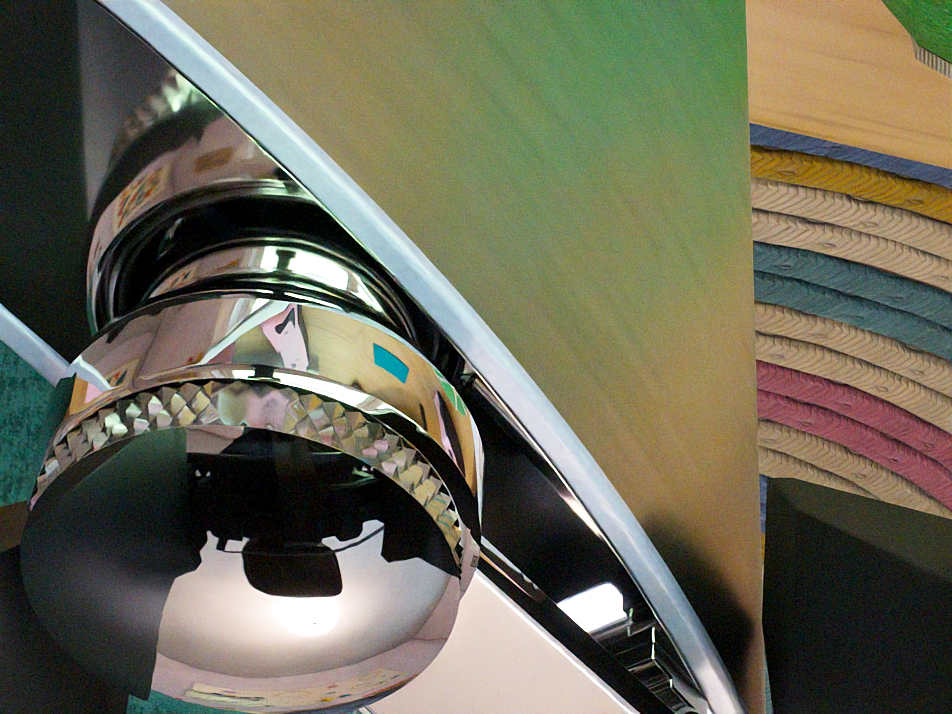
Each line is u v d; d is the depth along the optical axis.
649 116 0.182
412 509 0.132
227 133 0.136
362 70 0.144
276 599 0.133
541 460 0.150
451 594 0.136
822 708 0.150
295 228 0.140
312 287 0.141
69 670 0.150
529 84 0.163
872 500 0.157
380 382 0.134
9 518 0.150
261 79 0.135
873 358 1.493
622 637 0.160
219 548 0.131
